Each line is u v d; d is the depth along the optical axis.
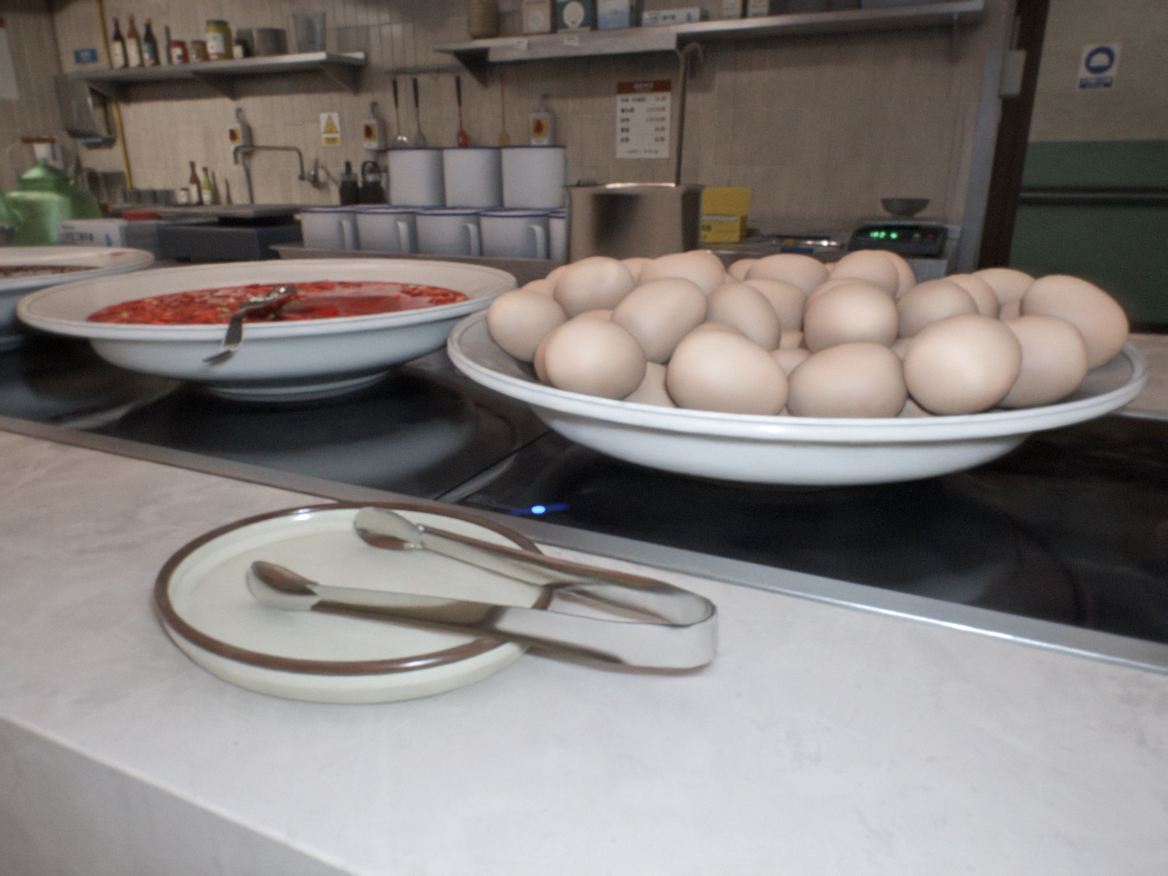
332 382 0.661
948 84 2.945
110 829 0.267
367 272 0.886
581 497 0.456
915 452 0.382
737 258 2.622
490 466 0.506
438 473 0.493
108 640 0.321
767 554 0.388
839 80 3.091
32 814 0.290
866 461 0.380
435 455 0.524
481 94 3.740
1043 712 0.276
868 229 2.558
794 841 0.224
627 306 0.434
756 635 0.322
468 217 1.287
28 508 0.446
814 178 3.229
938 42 2.920
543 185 1.386
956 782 0.245
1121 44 4.942
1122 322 0.432
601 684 0.292
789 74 3.160
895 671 0.298
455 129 3.850
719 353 0.367
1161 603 0.343
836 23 2.840
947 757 0.255
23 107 4.698
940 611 0.336
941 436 0.333
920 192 3.082
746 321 0.450
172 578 0.336
